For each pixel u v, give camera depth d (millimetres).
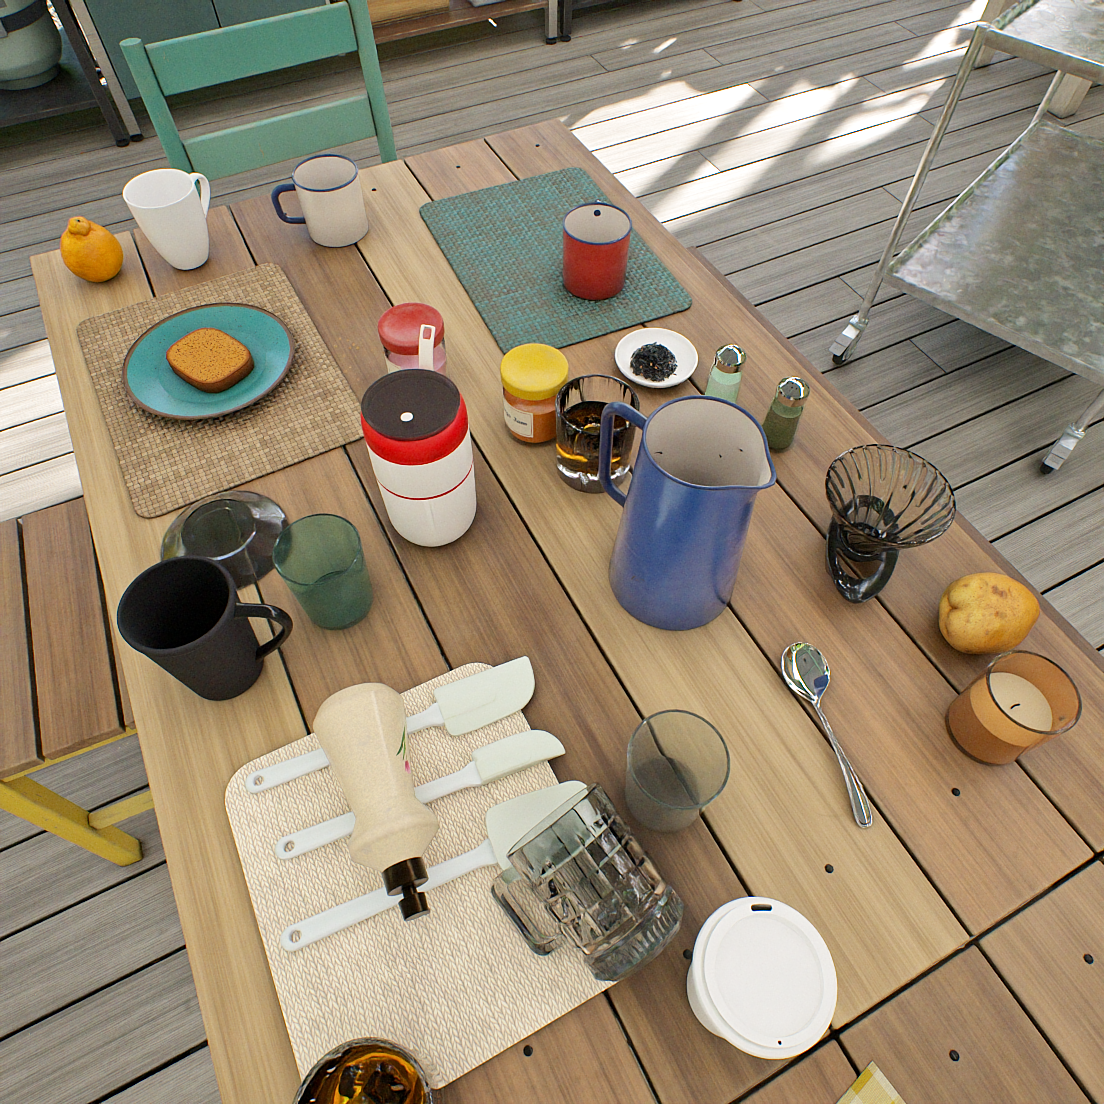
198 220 981
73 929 1261
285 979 570
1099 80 1326
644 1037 555
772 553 786
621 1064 546
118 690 1023
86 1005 1202
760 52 2938
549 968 575
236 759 665
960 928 596
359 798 582
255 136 1339
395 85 2782
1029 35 1403
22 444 1834
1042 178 2052
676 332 969
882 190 2438
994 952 587
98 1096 1139
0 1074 1153
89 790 1385
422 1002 562
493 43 2964
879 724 687
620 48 2948
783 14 3117
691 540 627
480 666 710
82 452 855
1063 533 1711
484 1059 543
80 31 2675
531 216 1096
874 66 2883
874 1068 545
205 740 674
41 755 972
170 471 835
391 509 742
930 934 594
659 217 2351
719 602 720
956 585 704
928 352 2029
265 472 836
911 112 2702
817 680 705
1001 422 1893
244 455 848
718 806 646
